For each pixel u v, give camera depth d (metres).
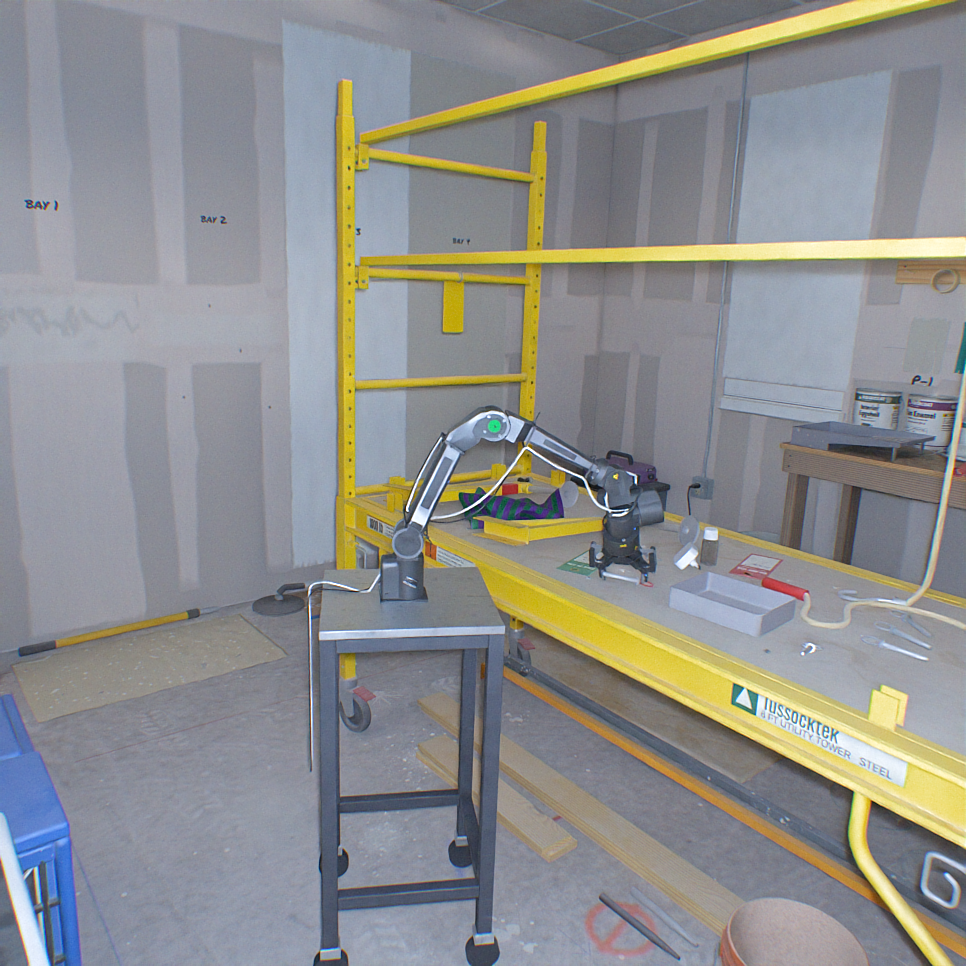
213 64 3.038
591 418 4.672
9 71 2.658
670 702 2.819
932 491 2.661
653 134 4.131
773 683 1.317
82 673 2.870
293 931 1.756
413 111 3.582
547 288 4.269
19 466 2.910
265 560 3.583
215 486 3.373
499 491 2.445
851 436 2.865
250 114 3.157
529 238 2.653
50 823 1.286
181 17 2.939
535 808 2.148
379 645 1.468
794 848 1.965
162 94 2.951
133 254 3.000
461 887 1.618
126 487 3.153
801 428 3.007
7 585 2.965
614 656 1.614
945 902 1.126
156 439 3.187
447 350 3.953
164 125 2.976
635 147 4.233
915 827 2.187
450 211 3.803
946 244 1.061
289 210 3.327
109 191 2.910
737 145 3.739
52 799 1.346
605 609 1.607
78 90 2.788
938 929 1.709
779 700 1.282
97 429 3.045
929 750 1.133
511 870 1.967
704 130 3.890
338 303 2.285
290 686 2.837
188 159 3.051
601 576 1.760
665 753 2.373
